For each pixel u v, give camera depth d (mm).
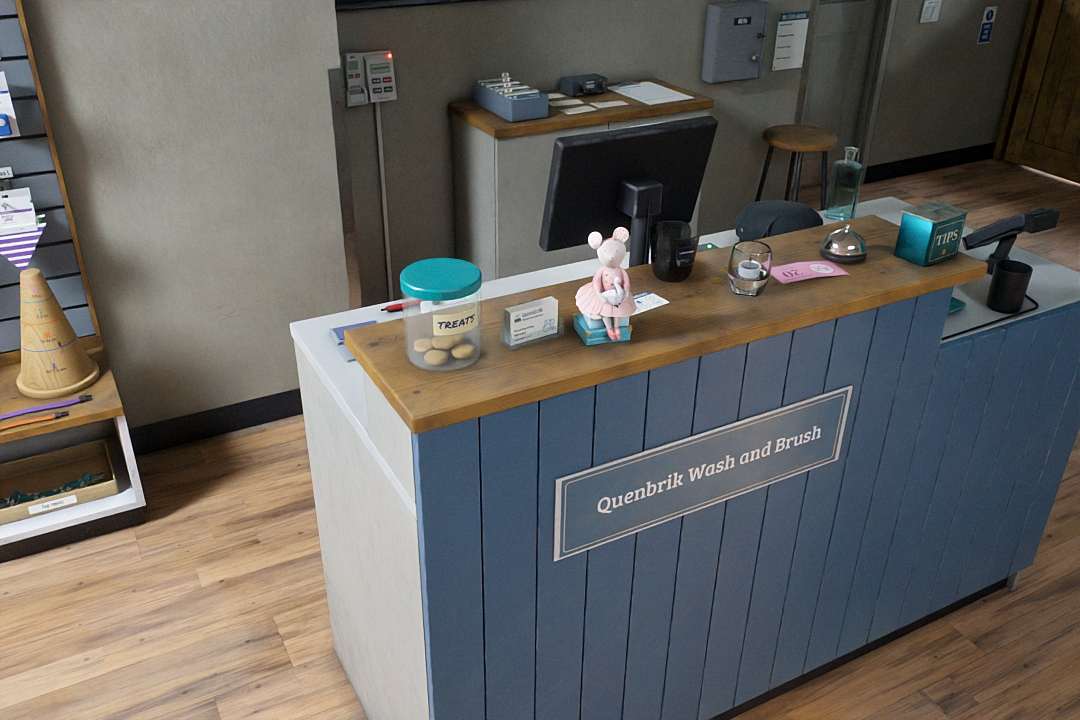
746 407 1684
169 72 2647
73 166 2635
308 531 2778
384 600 1771
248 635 2422
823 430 1816
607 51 3760
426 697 1656
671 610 1844
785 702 2258
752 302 1612
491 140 3293
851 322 1721
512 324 1447
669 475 1658
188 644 2393
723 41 3903
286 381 3247
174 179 2779
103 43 2539
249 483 2974
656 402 1568
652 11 3778
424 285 1345
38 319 2543
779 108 4314
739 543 1855
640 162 1749
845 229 1769
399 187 3588
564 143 1641
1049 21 5442
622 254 1418
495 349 1458
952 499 2178
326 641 2408
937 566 2285
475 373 1394
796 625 2092
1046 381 2152
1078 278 2203
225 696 2253
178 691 2265
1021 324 1997
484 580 1559
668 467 1648
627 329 1479
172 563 2652
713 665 2002
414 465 1403
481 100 3465
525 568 1593
